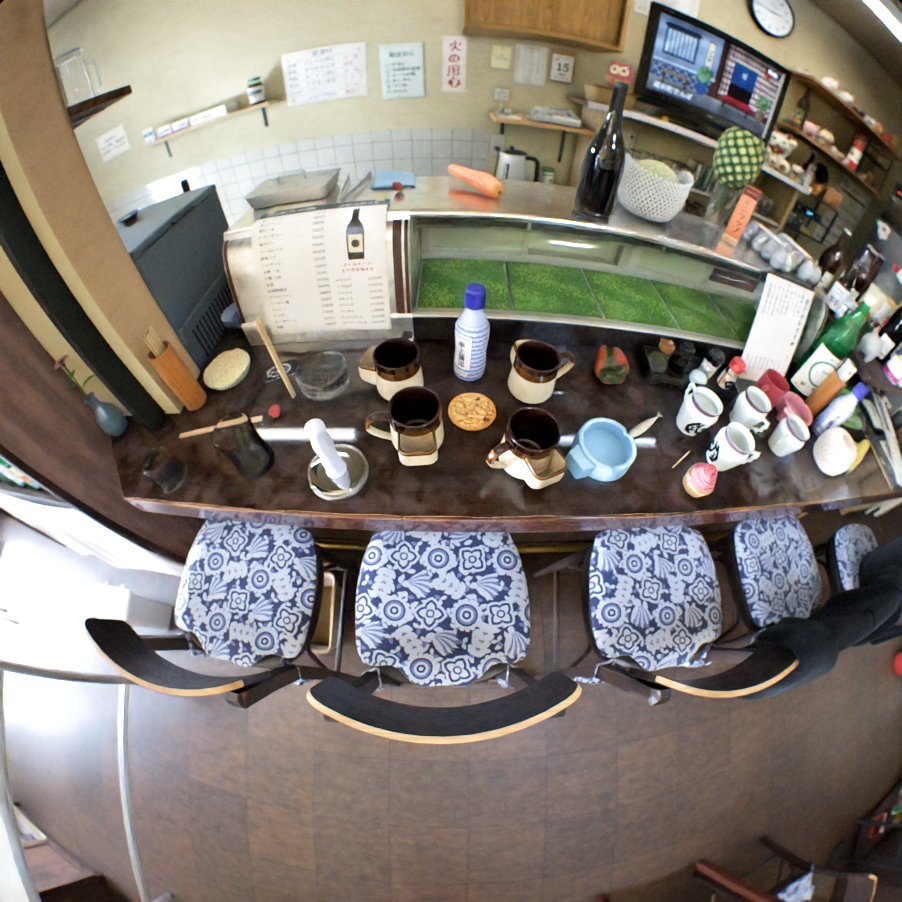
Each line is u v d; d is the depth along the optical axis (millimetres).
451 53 976
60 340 445
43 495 564
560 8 616
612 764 1007
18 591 1130
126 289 466
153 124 990
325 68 992
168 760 896
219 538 821
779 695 1050
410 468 622
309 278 662
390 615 749
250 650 684
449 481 611
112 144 978
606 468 583
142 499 568
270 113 1150
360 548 1280
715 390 721
